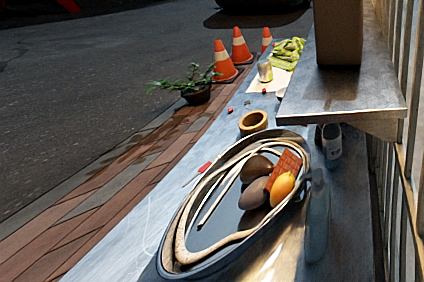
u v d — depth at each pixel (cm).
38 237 165.4
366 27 85.7
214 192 72.2
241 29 395.3
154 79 266.0
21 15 438.4
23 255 161.4
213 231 65.7
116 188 173.5
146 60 302.4
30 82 282.6
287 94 49.6
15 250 164.2
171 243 63.7
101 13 451.1
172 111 220.8
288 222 64.9
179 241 64.2
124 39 356.9
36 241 164.3
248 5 425.9
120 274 66.0
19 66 310.0
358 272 58.2
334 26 55.2
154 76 271.0
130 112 226.3
